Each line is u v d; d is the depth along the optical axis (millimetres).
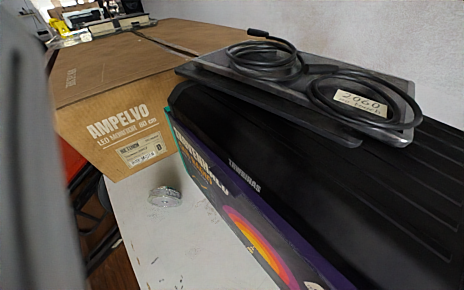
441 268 67
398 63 330
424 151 117
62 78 300
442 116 310
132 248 289
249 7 562
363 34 354
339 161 116
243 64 161
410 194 93
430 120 143
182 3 866
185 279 254
